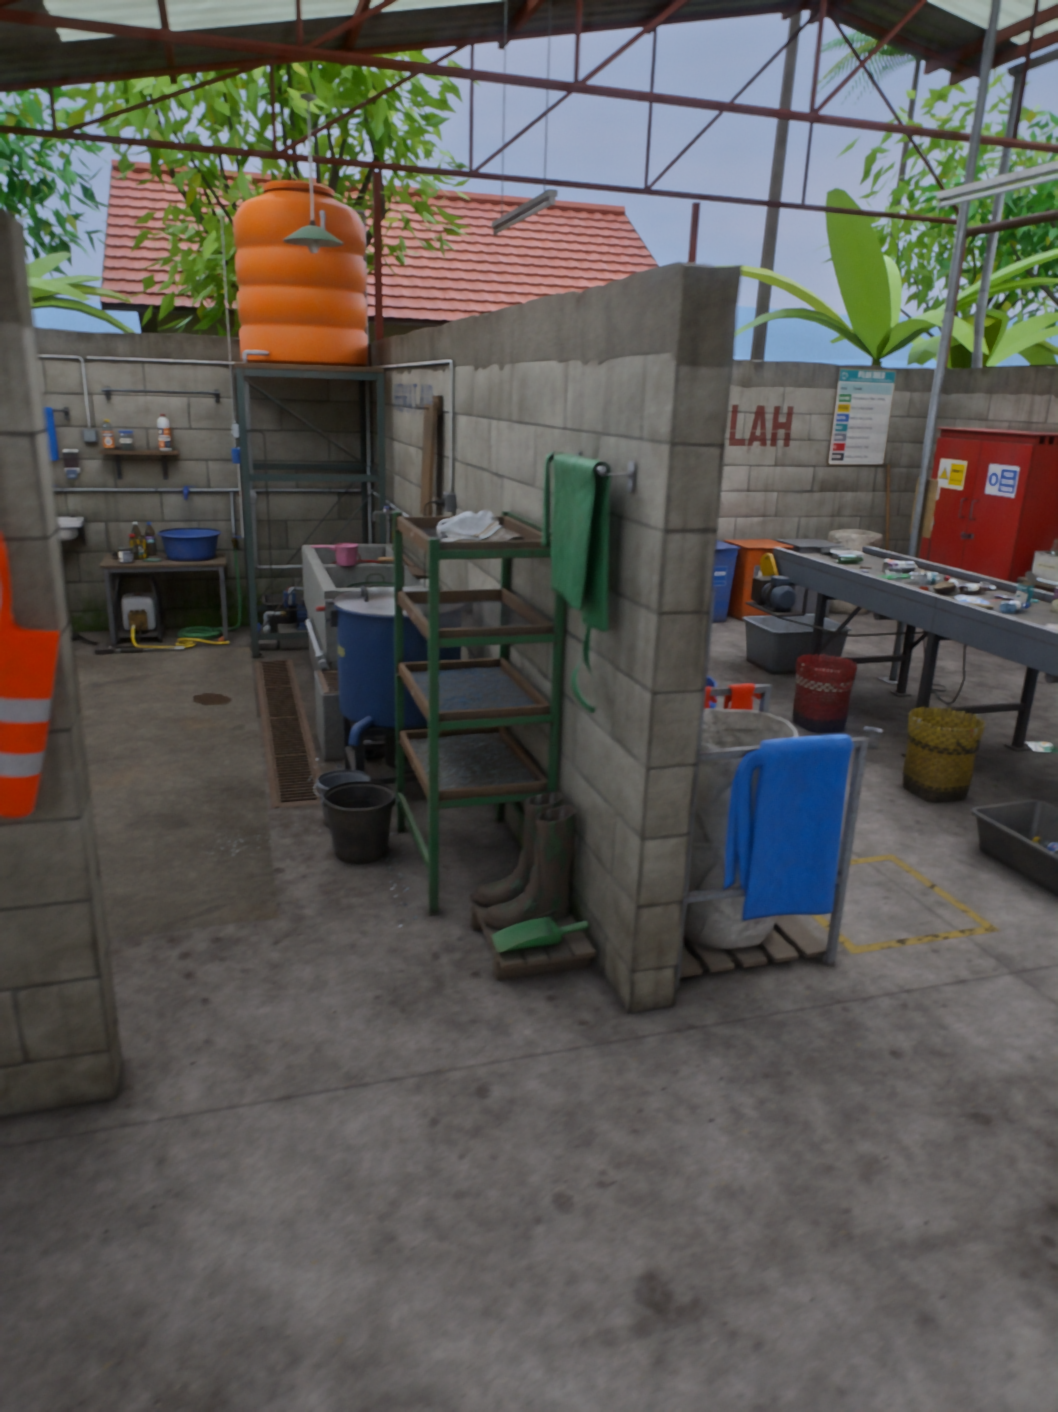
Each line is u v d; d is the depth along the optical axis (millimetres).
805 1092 2551
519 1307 1927
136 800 4174
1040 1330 1914
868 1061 2679
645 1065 2634
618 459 2666
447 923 3301
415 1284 1969
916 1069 2653
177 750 4751
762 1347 1862
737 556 7849
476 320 4028
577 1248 2064
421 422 5296
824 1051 2714
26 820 2175
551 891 3137
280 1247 2043
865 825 4170
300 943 3155
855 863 3823
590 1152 2326
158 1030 2712
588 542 2593
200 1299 1922
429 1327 1880
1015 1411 1758
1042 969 3144
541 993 2934
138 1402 1725
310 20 5981
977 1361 1848
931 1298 1975
